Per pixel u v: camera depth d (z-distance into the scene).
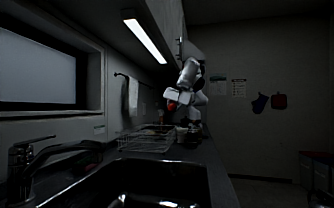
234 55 2.261
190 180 0.661
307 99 2.059
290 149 2.100
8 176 0.364
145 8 0.558
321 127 2.023
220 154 2.301
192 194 0.656
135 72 1.239
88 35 0.713
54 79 0.682
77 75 0.803
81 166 0.562
